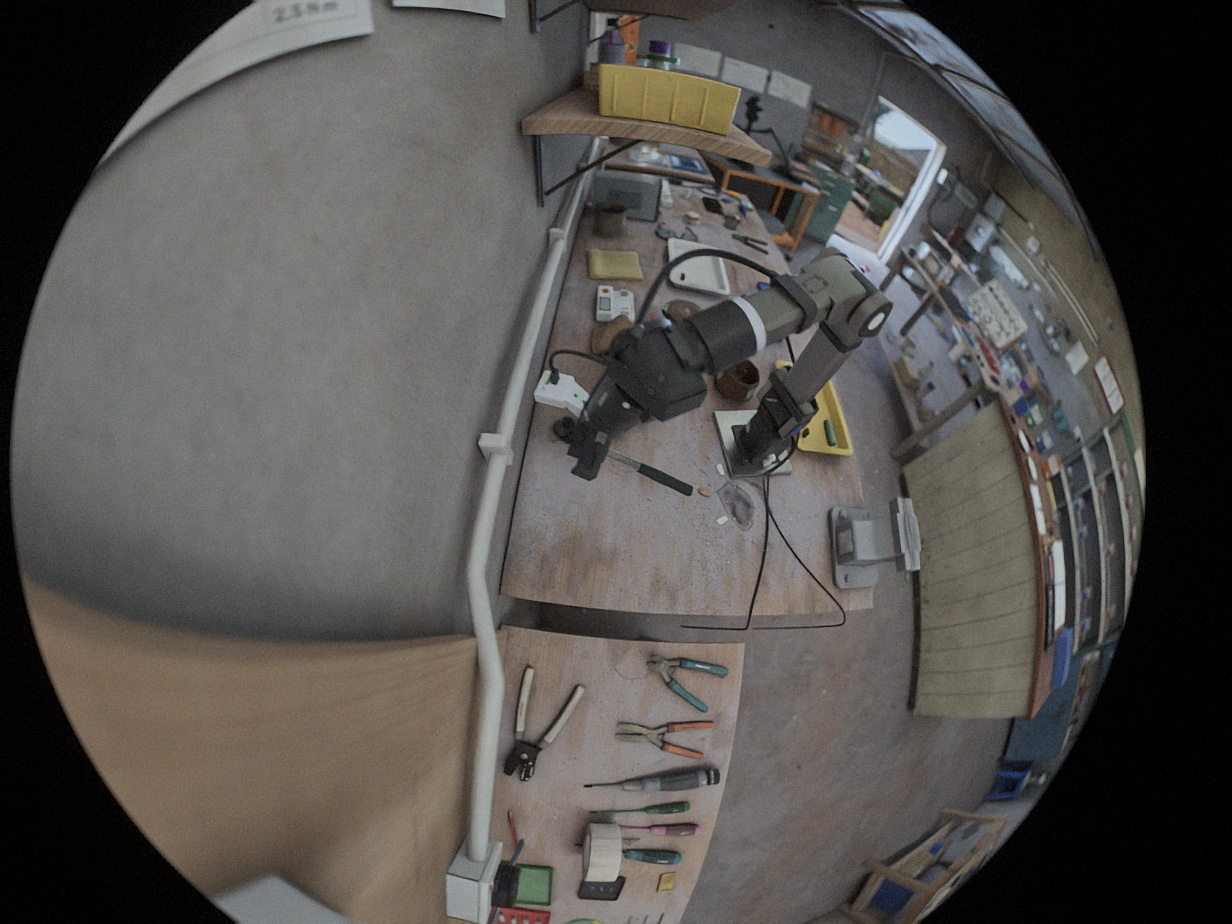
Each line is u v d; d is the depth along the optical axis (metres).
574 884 0.332
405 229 0.164
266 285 0.083
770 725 1.085
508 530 0.589
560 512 0.600
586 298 0.824
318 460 0.135
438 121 0.145
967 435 0.988
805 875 0.612
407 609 0.236
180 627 0.053
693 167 1.335
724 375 0.673
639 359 0.279
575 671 0.535
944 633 0.936
